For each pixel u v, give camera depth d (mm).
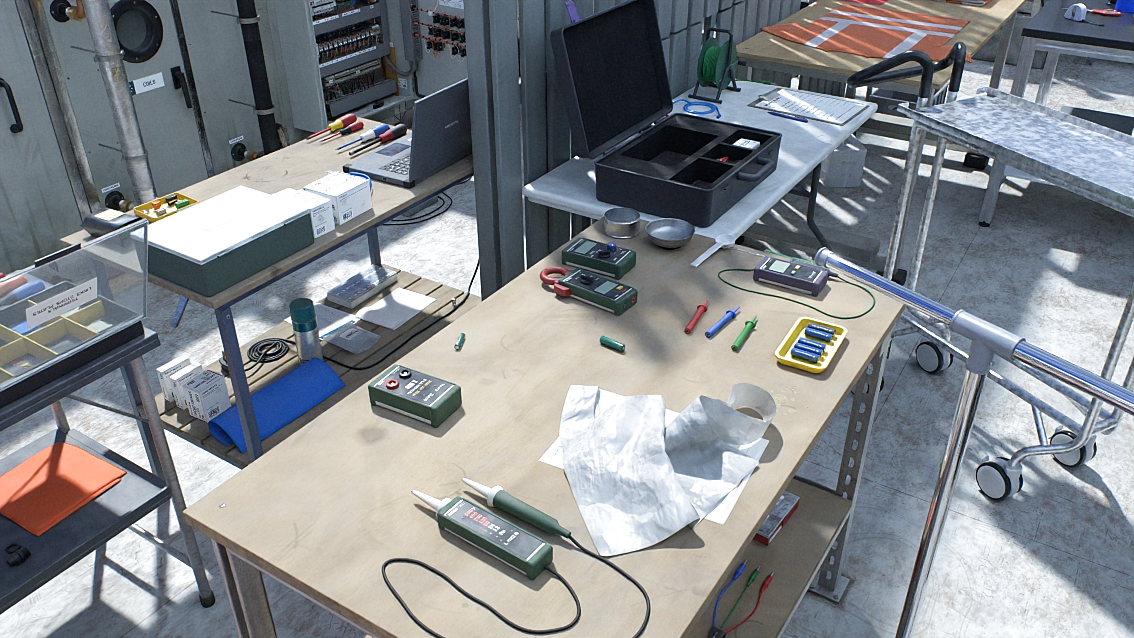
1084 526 2450
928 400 2924
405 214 4085
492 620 1165
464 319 1778
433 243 3863
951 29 3631
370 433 1484
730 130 2589
